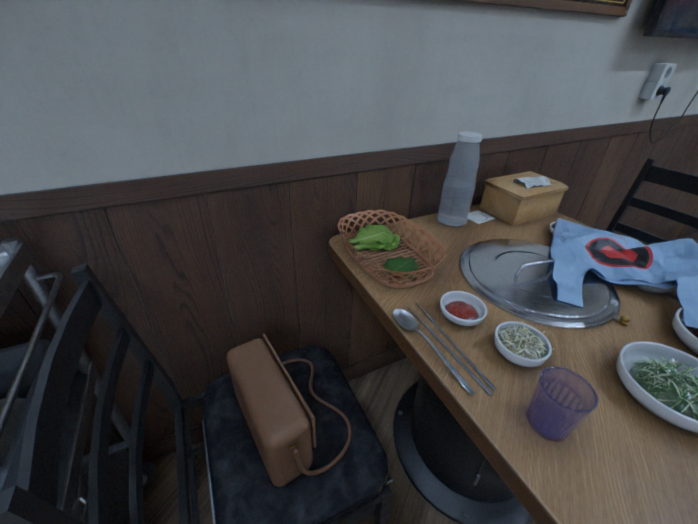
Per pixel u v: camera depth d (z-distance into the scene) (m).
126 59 0.584
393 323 0.660
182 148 0.692
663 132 1.524
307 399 0.809
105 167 0.649
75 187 0.640
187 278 0.843
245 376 0.662
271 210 0.852
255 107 0.714
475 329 0.649
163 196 0.717
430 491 1.034
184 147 0.692
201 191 0.747
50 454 0.380
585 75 1.112
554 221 1.060
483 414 0.500
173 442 1.105
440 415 0.933
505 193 1.024
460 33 0.839
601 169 1.447
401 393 1.343
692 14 1.083
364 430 0.747
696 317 0.631
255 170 0.777
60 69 0.554
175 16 0.585
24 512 0.301
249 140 0.742
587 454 0.455
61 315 0.701
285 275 0.975
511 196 1.007
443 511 0.997
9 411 0.413
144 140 0.655
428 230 0.988
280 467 0.599
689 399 0.494
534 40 0.950
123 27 0.563
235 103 0.694
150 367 0.733
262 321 1.023
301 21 0.673
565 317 0.669
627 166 1.532
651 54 1.209
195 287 0.865
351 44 0.737
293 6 0.654
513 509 0.993
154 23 0.577
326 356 0.919
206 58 0.634
